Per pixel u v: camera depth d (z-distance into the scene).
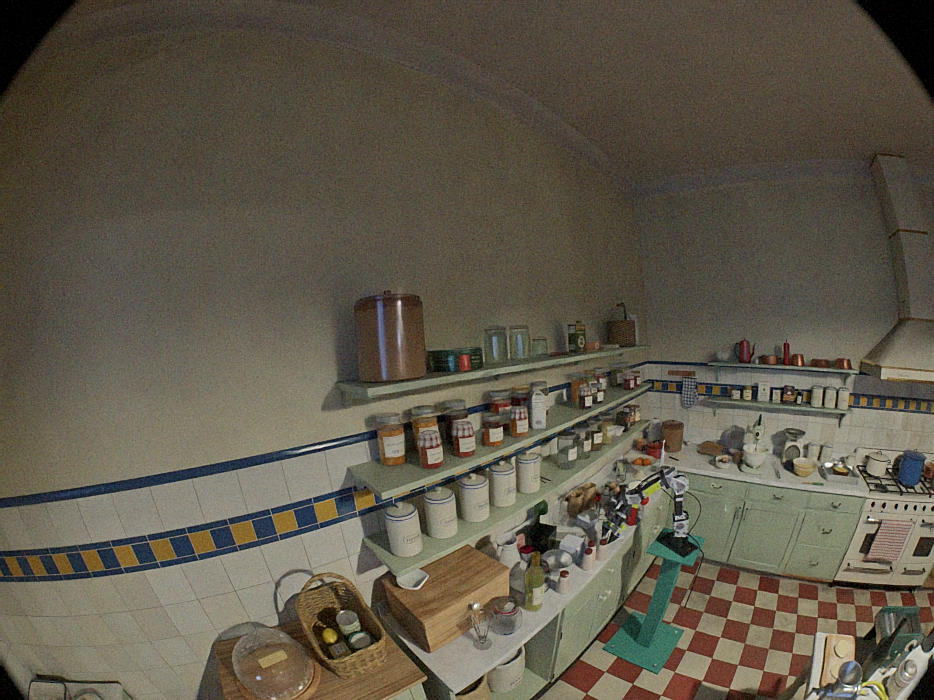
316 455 0.967
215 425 0.758
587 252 2.012
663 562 1.348
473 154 1.324
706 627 1.352
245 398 0.819
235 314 0.783
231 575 0.750
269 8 0.501
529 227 1.601
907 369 0.671
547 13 0.747
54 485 0.359
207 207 0.674
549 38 0.914
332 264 0.970
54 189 0.265
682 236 2.378
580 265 1.949
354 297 1.032
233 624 0.722
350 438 1.037
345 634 0.788
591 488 1.838
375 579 1.110
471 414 1.394
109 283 0.499
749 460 1.742
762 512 1.589
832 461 1.431
